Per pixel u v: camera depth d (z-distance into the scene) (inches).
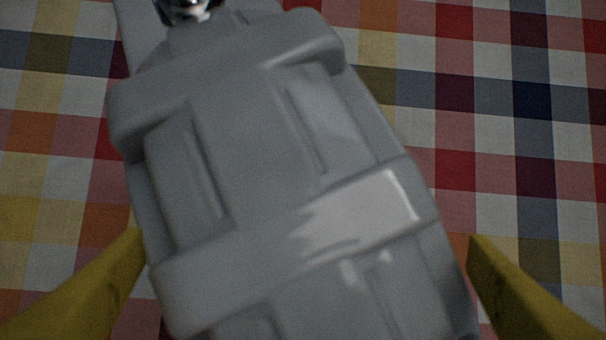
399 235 4.01
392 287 4.13
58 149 17.56
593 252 18.11
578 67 19.90
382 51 19.43
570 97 19.55
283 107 4.39
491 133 18.94
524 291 3.83
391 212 4.03
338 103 4.62
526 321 3.63
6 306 16.20
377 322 3.98
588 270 17.93
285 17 5.04
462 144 18.74
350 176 4.13
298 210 4.03
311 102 4.54
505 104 19.27
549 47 20.02
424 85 19.21
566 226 18.27
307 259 3.97
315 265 3.96
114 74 18.38
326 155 4.28
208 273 3.95
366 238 3.99
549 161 18.84
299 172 4.13
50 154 17.50
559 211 18.39
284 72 4.71
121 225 17.10
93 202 17.21
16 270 16.49
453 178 18.39
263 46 4.80
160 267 4.01
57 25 18.68
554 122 19.24
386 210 4.03
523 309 3.69
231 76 4.65
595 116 19.44
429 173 18.37
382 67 19.26
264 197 4.08
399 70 19.29
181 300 3.93
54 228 16.91
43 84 18.09
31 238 16.77
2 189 17.09
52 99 17.98
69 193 17.22
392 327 4.14
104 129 17.86
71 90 18.12
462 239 17.86
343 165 4.29
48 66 18.27
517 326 3.78
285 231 4.00
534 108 19.32
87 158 17.56
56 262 16.65
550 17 20.36
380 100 18.92
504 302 4.03
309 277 3.96
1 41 18.37
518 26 20.15
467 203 18.20
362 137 4.50
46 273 16.54
